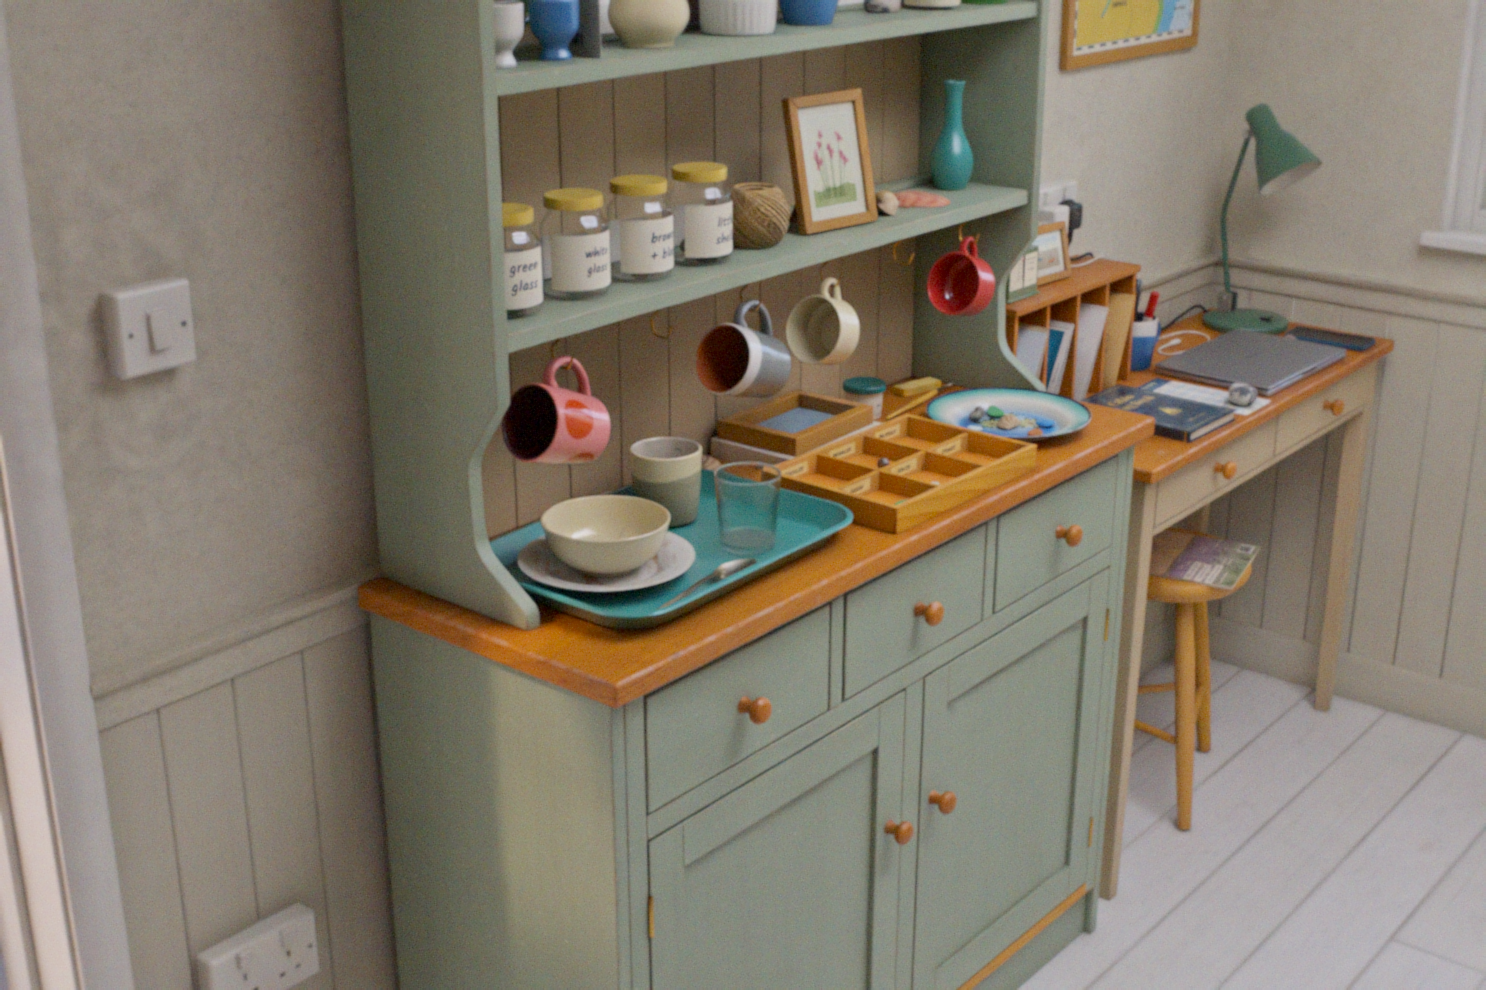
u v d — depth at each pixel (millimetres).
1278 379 3115
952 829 2510
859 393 2610
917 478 2389
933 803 2423
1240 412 2997
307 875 2135
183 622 1930
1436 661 3585
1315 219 3510
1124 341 3111
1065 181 3105
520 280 1927
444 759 2076
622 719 1888
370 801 2188
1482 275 3335
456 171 1830
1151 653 3835
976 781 2533
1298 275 3541
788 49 2135
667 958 2043
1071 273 3040
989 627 2449
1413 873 3104
